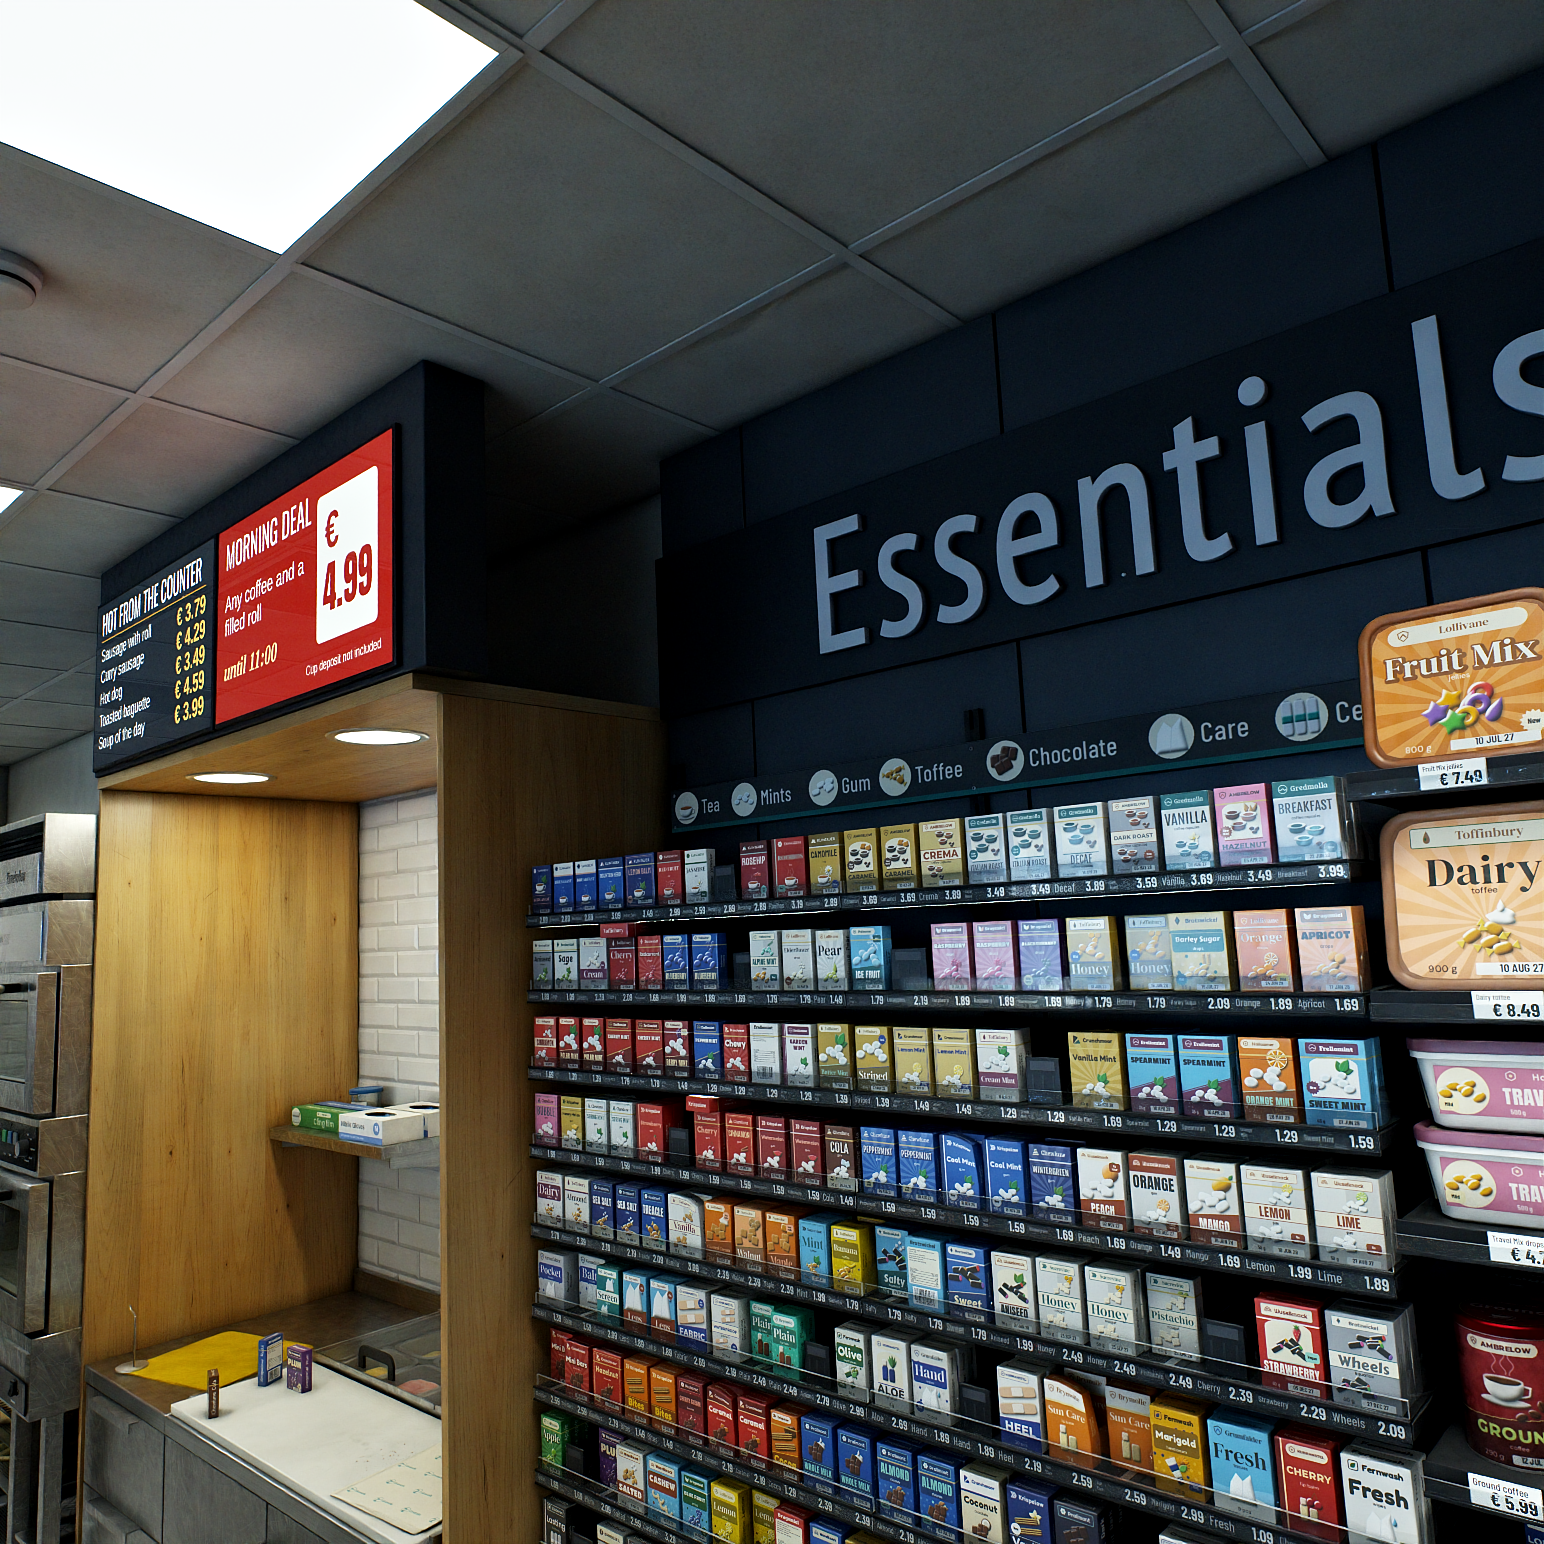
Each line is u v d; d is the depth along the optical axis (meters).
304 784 3.140
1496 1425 1.095
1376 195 1.570
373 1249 3.358
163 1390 2.669
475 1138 2.006
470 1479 1.922
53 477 2.487
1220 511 1.665
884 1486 1.517
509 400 2.235
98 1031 2.982
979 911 1.870
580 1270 1.996
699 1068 1.799
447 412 2.081
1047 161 1.599
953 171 1.611
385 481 2.093
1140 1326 1.318
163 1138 3.064
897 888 1.567
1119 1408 1.333
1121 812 1.358
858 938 1.607
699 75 1.408
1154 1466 1.280
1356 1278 1.150
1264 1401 1.200
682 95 1.441
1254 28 1.369
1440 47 1.418
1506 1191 1.097
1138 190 1.672
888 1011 2.024
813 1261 1.622
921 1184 1.510
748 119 1.489
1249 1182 1.232
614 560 2.825
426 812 3.324
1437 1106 1.143
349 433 2.225
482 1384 1.959
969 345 2.004
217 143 1.480
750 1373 1.676
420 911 3.310
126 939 3.057
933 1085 1.516
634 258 1.784
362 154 1.513
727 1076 1.757
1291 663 1.604
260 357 2.030
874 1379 1.539
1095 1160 1.350
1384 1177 1.165
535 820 2.181
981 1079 1.460
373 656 2.079
